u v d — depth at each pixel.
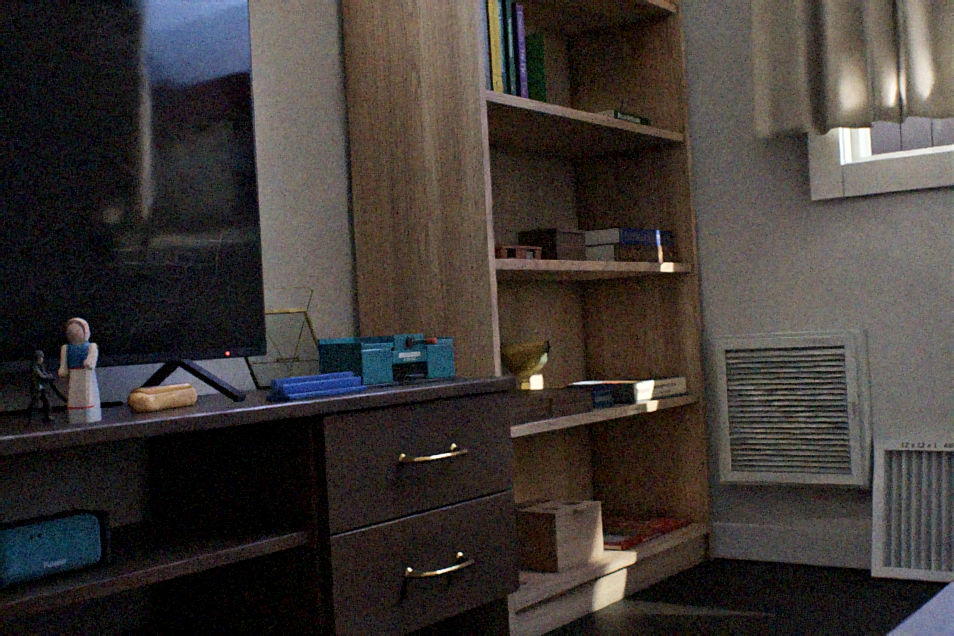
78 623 1.761
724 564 2.714
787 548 2.682
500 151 2.690
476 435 1.913
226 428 1.731
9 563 1.319
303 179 2.201
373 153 2.245
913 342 2.515
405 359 1.877
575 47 2.944
